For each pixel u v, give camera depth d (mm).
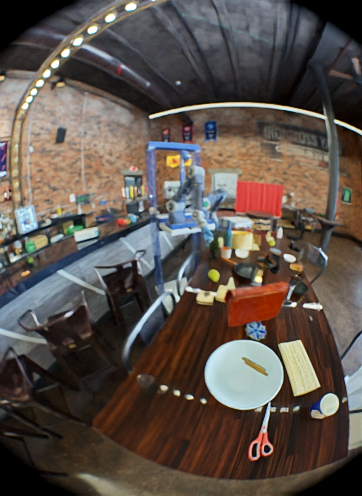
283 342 497
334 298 1683
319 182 4544
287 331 545
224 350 449
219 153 5773
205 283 953
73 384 819
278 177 5260
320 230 4910
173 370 444
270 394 268
